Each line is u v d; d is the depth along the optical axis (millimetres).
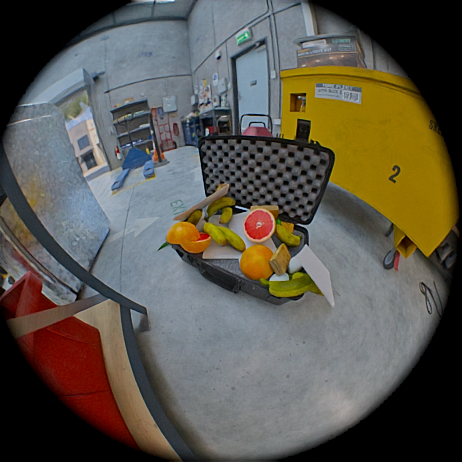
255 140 364
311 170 325
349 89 184
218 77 1745
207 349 281
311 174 323
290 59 615
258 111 1655
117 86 1566
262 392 161
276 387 165
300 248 389
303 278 234
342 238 541
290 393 137
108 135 2378
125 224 773
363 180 357
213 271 408
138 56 1172
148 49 1124
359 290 318
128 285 441
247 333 313
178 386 181
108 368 107
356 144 316
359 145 304
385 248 412
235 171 467
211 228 371
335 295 343
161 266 518
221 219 431
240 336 308
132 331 227
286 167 367
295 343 261
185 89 2668
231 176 491
